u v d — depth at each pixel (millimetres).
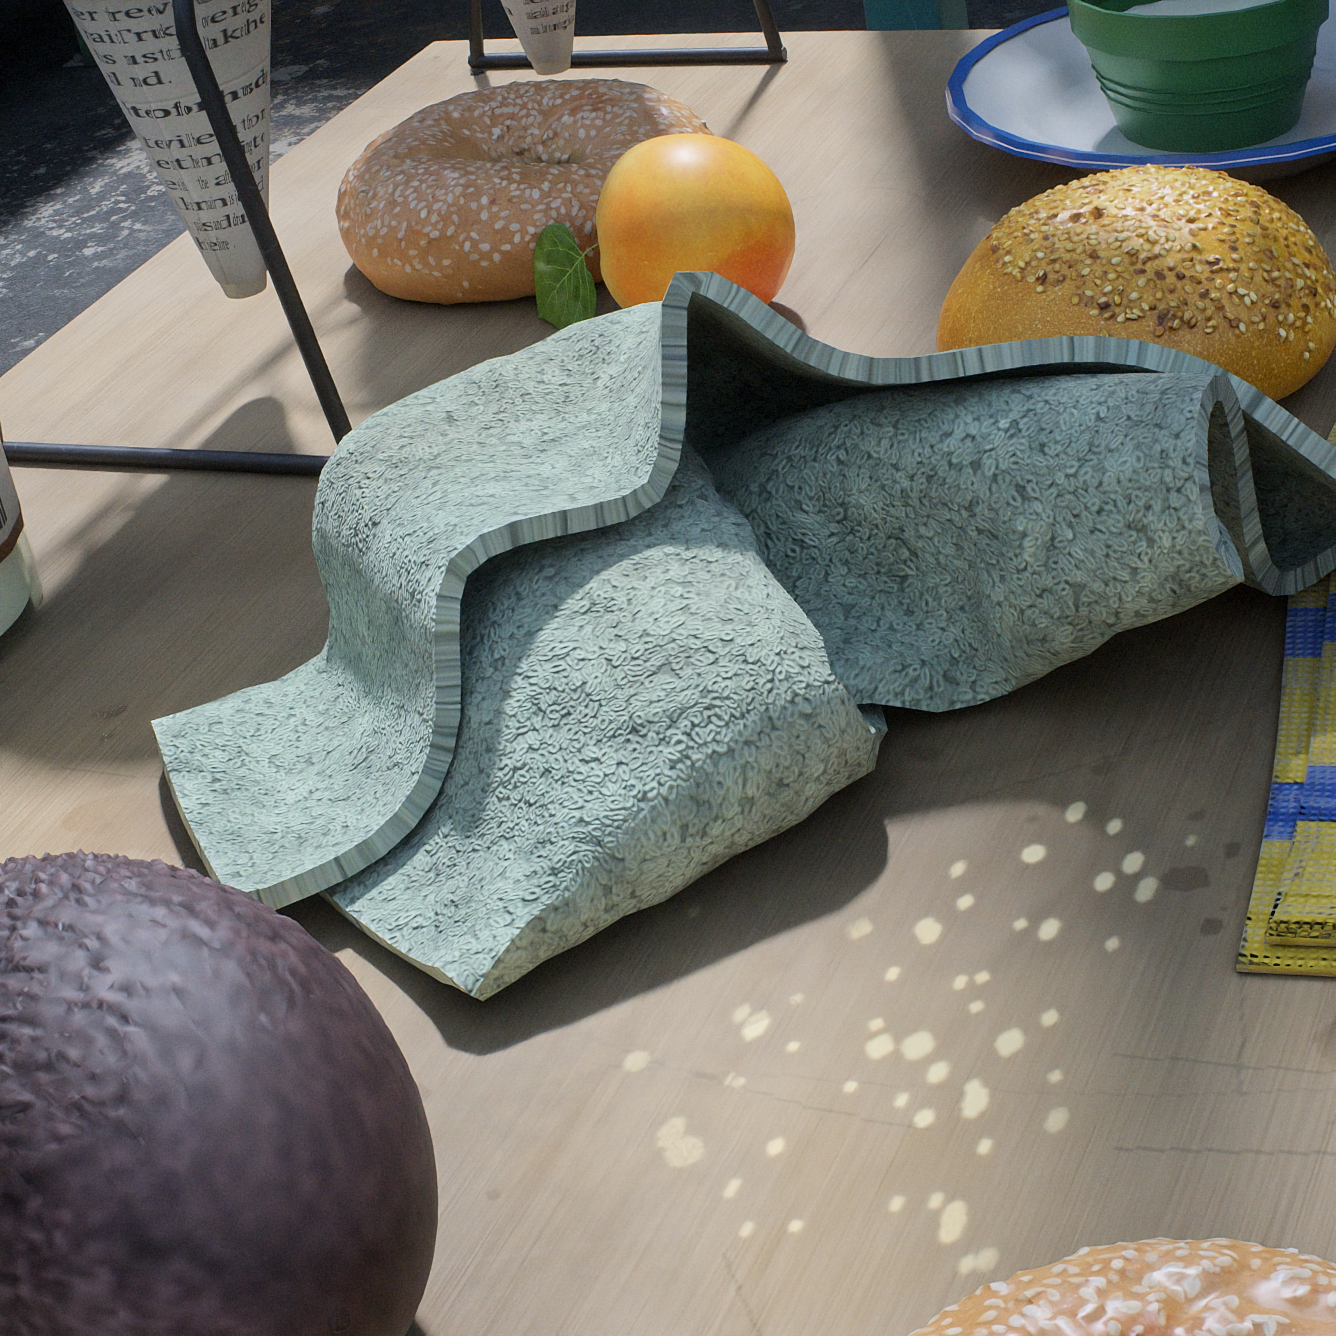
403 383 546
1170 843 369
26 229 2912
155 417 553
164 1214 265
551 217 560
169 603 480
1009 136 564
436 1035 359
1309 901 347
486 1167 334
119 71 511
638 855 362
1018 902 363
